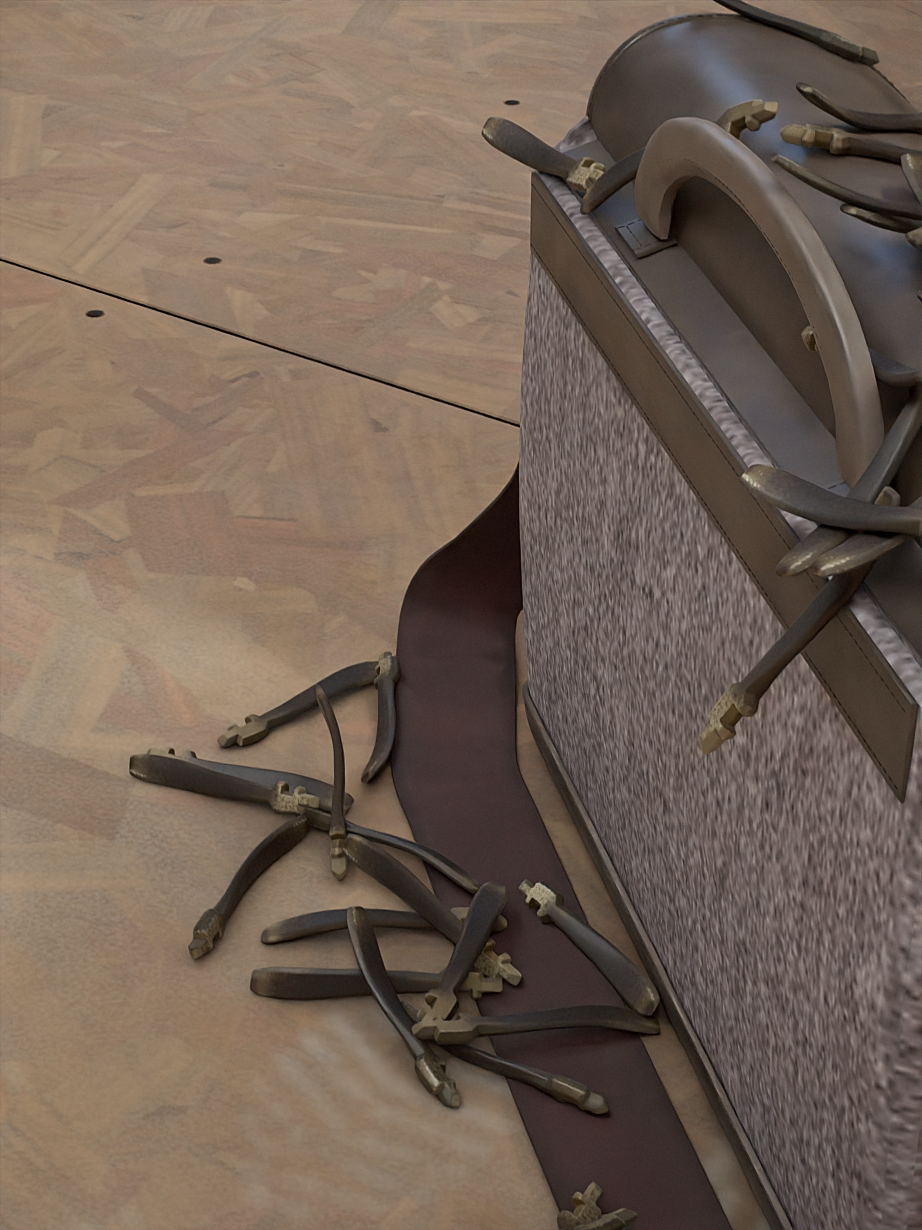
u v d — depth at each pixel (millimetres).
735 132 764
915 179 716
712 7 1650
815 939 662
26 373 1215
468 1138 784
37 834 913
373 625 1029
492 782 935
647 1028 818
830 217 714
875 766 614
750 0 1661
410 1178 770
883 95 814
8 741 961
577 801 891
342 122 1483
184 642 1018
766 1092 723
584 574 836
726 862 726
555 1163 771
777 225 668
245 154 1443
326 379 1210
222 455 1148
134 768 939
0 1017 831
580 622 849
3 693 988
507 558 1003
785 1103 706
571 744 892
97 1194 764
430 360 1227
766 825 689
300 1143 782
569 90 1526
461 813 919
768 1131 729
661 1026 827
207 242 1342
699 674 731
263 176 1416
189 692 989
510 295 1288
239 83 1536
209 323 1261
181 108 1502
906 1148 639
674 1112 790
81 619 1033
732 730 634
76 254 1329
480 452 1150
